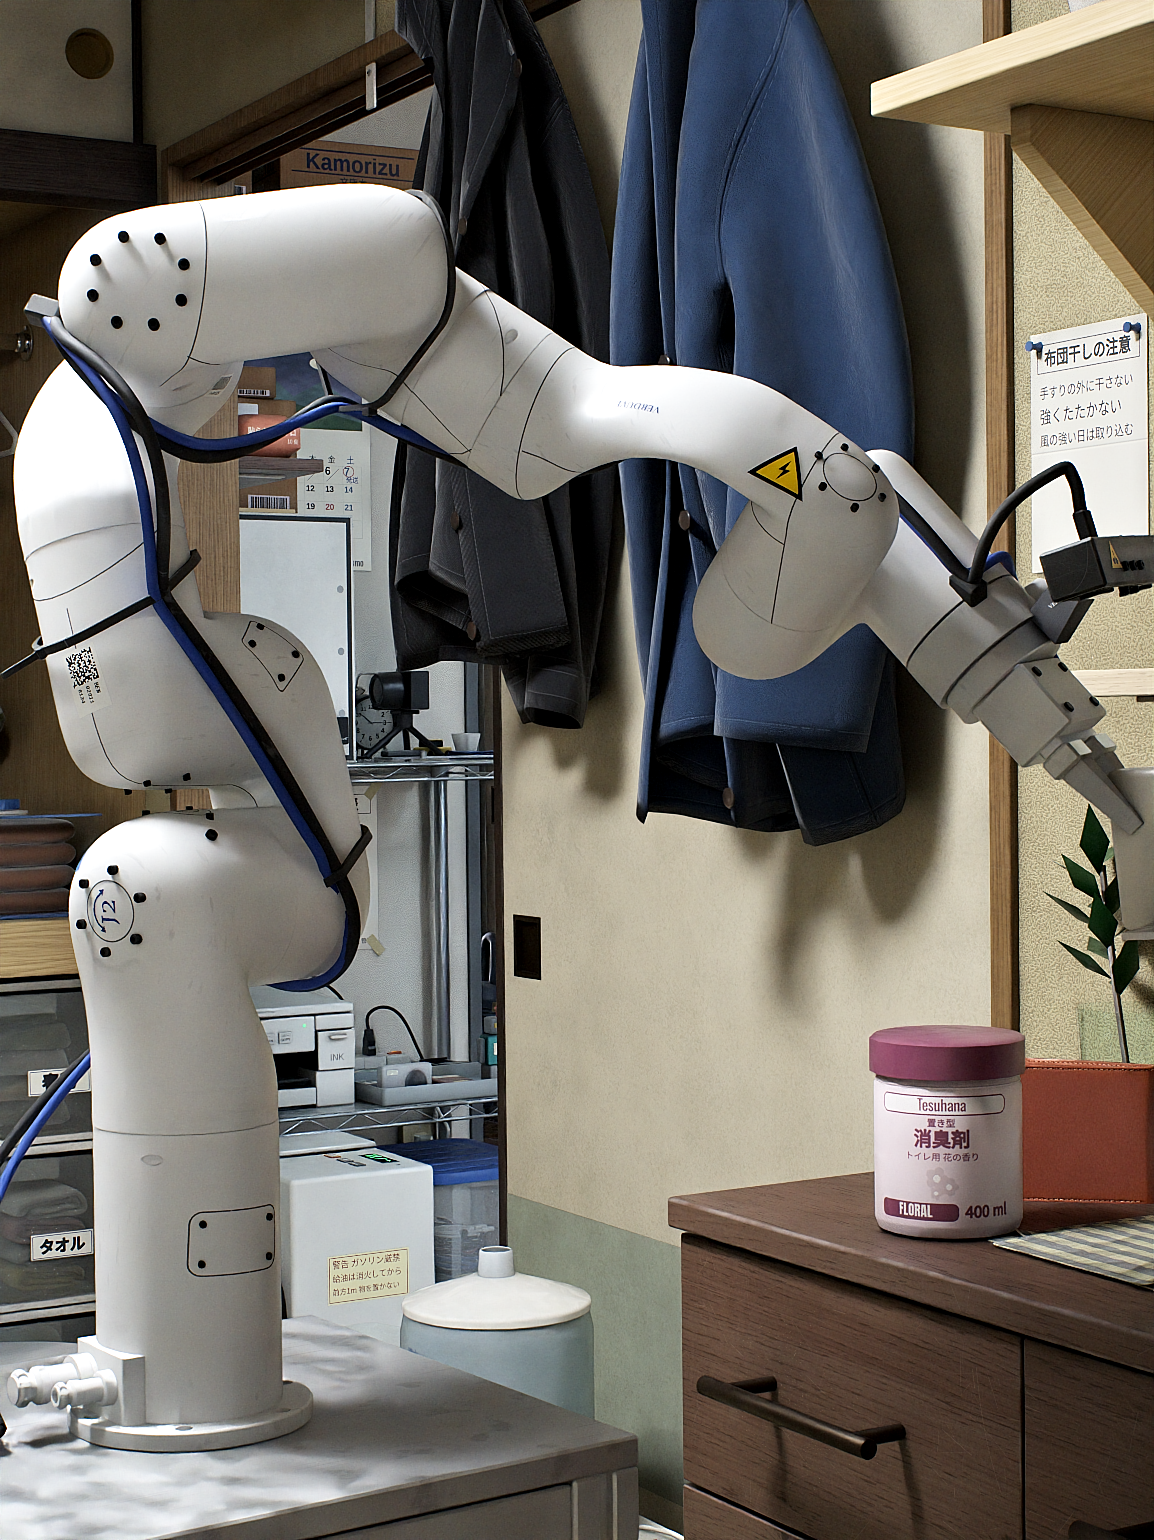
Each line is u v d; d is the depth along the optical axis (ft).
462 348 4.363
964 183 6.816
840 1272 4.968
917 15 6.972
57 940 11.643
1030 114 5.499
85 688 4.282
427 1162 14.376
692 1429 5.475
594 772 8.515
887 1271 4.840
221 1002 4.221
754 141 6.836
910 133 7.008
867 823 6.905
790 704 6.686
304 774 4.556
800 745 6.699
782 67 6.782
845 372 6.777
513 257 8.051
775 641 4.419
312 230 4.167
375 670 15.425
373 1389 4.556
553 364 4.381
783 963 7.606
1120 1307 4.430
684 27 6.877
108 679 4.269
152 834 4.222
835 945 7.382
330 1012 13.793
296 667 4.533
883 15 7.100
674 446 4.238
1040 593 4.568
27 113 11.424
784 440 4.253
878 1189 5.098
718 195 6.817
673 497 7.096
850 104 7.238
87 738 4.291
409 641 8.303
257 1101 4.286
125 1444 4.188
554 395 4.360
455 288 4.213
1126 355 6.201
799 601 4.333
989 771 6.634
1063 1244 4.896
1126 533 6.214
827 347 6.809
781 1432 5.191
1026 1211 5.290
